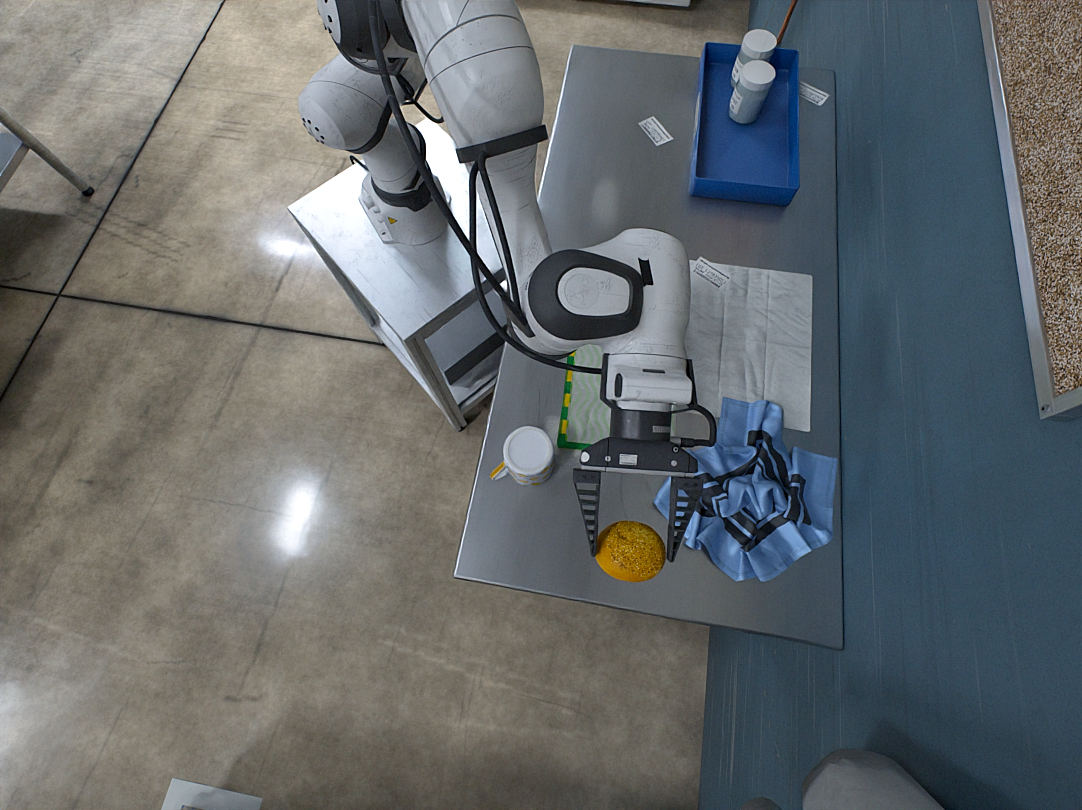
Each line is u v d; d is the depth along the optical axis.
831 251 1.028
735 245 1.037
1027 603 0.497
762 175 1.091
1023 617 0.499
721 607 0.811
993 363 0.586
